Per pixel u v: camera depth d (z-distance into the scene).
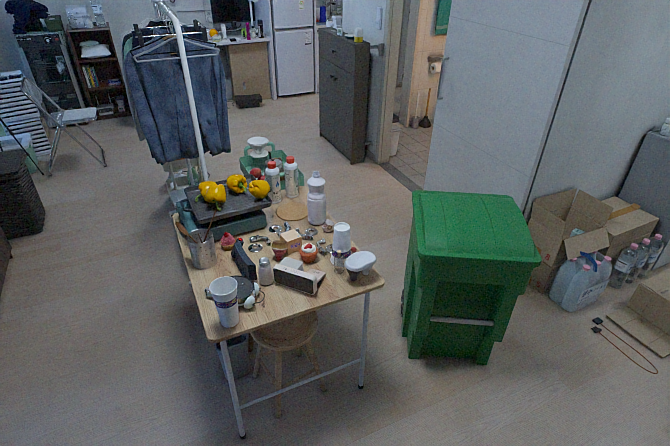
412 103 4.762
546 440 1.888
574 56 2.059
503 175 2.592
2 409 1.977
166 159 2.478
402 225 3.244
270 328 1.812
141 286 2.662
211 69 2.350
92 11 4.812
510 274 1.764
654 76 2.421
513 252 1.727
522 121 2.367
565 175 2.555
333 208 3.429
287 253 1.792
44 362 2.192
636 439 1.896
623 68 2.265
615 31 2.091
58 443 1.851
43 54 4.606
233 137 4.561
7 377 2.117
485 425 1.941
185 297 2.588
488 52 2.469
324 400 2.034
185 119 2.402
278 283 1.641
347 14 3.935
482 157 2.718
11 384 2.085
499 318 1.913
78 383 2.094
